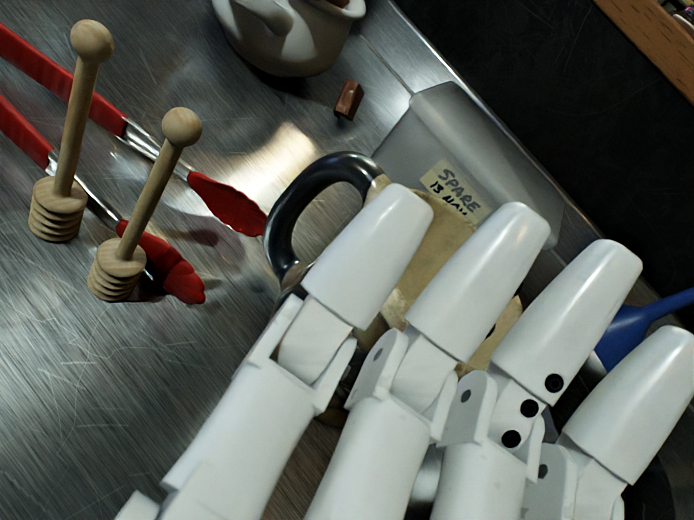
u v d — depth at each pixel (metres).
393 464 0.063
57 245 0.197
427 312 0.074
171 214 0.243
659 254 0.527
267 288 0.254
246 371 0.062
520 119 0.553
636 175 0.509
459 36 0.555
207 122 0.306
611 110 0.499
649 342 0.081
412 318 0.075
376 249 0.067
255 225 0.258
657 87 0.469
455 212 0.220
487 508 0.066
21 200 0.198
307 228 0.306
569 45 0.497
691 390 0.076
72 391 0.169
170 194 0.251
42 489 0.148
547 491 0.077
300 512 0.194
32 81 0.238
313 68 0.378
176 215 0.245
